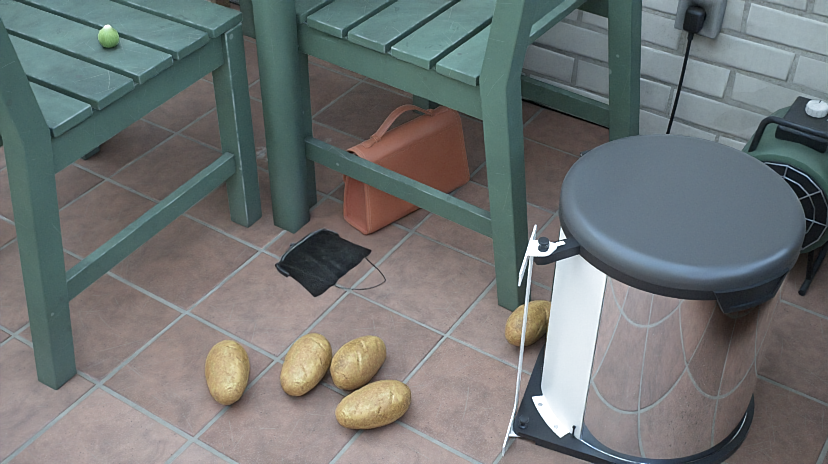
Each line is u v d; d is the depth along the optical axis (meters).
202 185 1.849
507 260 1.766
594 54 2.214
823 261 1.945
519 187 1.694
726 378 1.449
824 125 1.786
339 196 2.089
